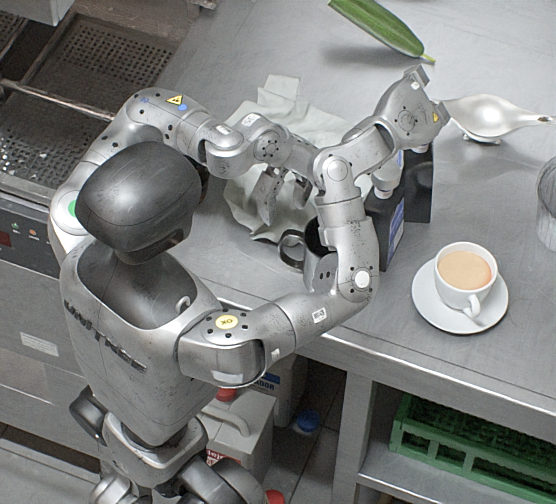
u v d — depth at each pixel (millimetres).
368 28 2228
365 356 1900
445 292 1906
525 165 2129
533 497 2194
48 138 2307
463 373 1871
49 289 2206
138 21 2458
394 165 1886
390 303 1968
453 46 2279
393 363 1886
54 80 2387
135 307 1637
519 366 1910
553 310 1968
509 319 1957
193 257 2008
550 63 2262
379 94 2210
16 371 2489
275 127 1762
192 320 1646
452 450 2247
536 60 2265
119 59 2421
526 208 2078
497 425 2290
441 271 1922
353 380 2017
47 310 2262
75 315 1719
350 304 1712
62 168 2269
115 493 2304
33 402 2548
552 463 2237
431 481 2225
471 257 1938
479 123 2168
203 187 2019
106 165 1537
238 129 1761
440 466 2231
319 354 1941
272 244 2025
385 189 1884
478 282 1912
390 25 2222
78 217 1545
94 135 2314
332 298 1699
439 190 2095
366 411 2070
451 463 2219
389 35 2225
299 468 2793
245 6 2324
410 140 1746
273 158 1777
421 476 2230
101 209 1515
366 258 1708
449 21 2299
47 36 2610
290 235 1918
